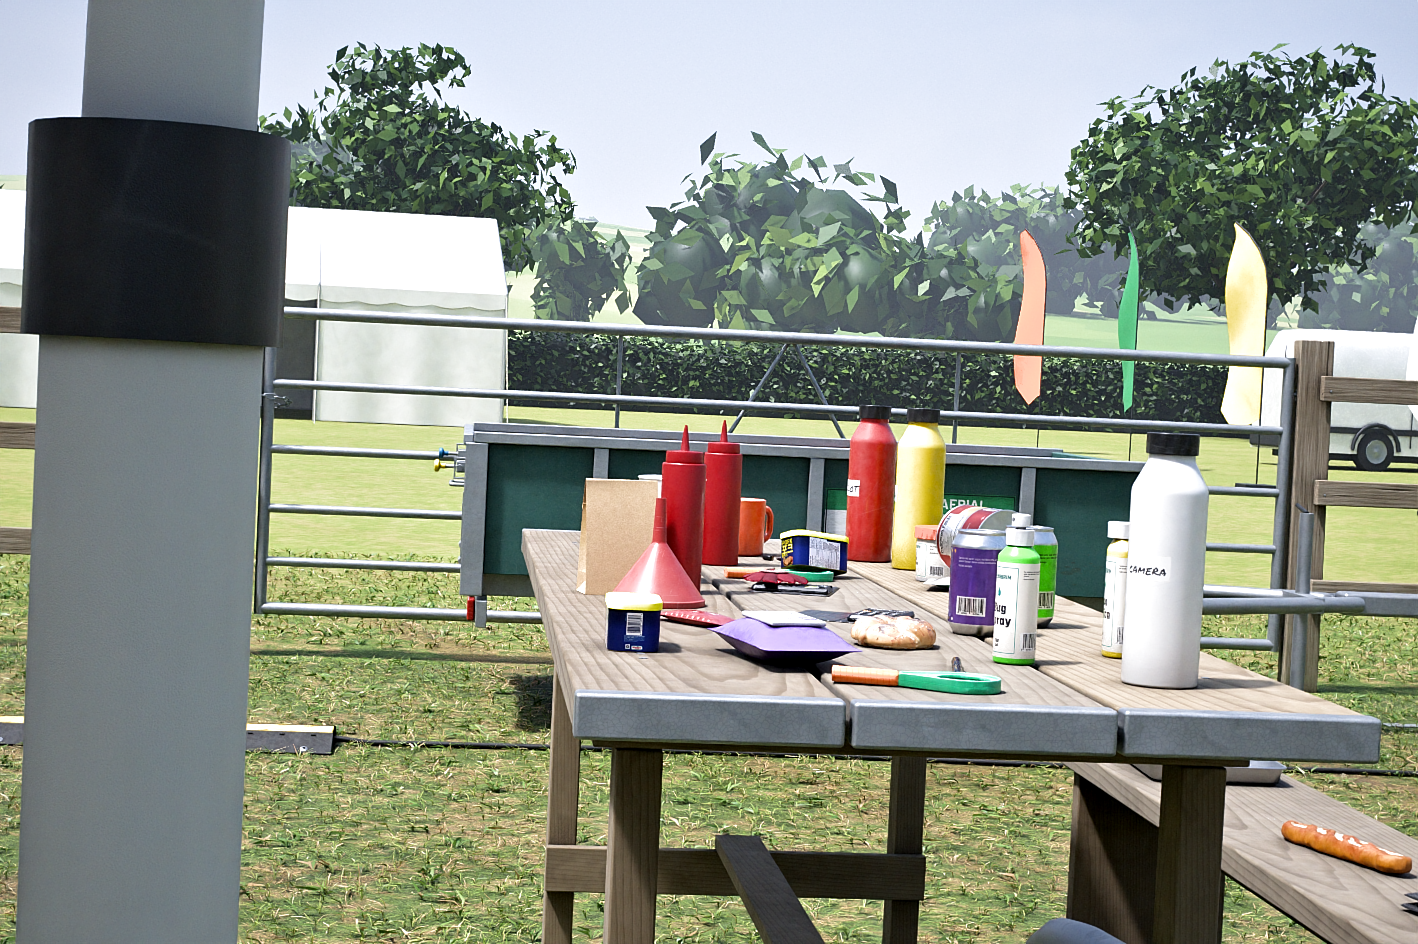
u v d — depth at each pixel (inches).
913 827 146.32
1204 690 86.02
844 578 128.00
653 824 87.23
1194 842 89.47
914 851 146.41
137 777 12.86
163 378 12.78
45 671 12.95
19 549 305.17
